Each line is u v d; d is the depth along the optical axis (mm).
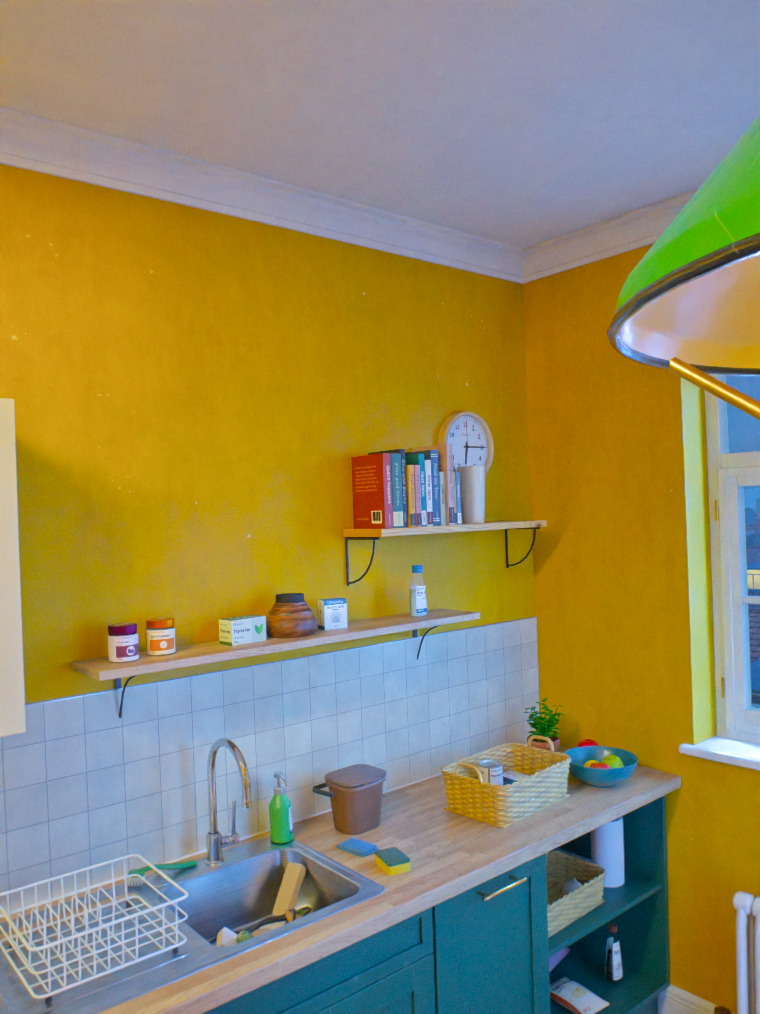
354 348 2633
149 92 1825
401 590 2734
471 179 2391
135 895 1927
